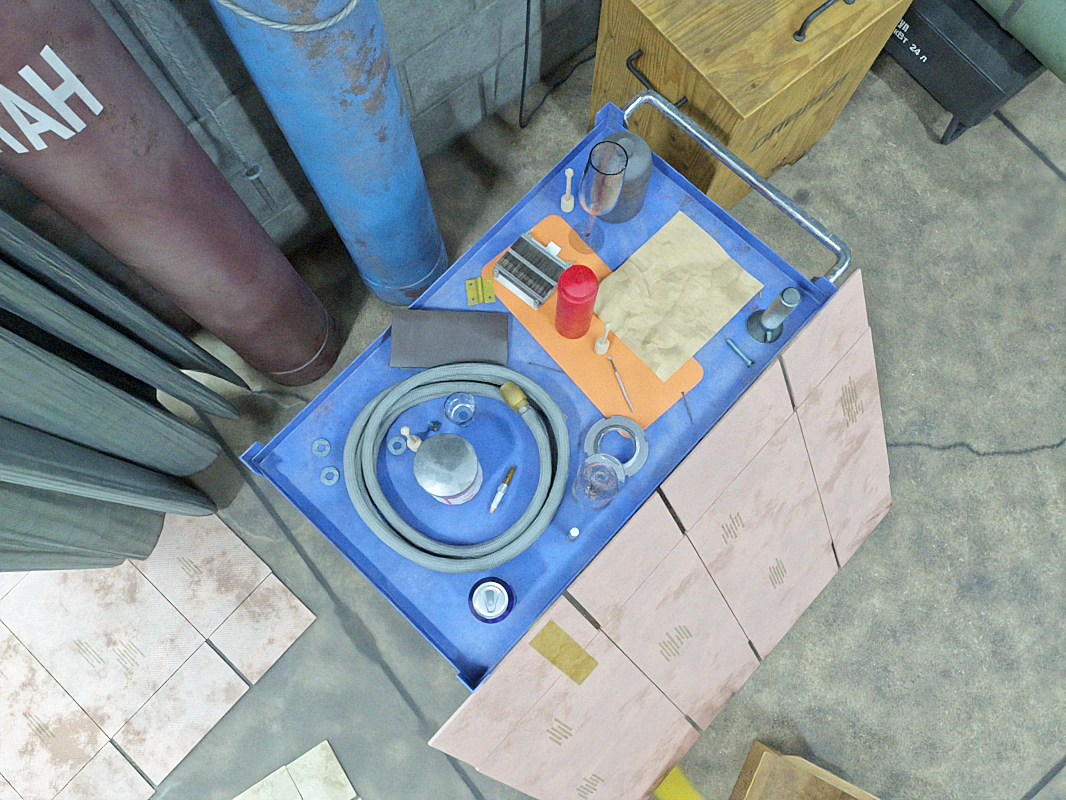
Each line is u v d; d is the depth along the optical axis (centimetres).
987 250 204.1
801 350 126.6
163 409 180.6
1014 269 202.9
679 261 123.1
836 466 156.3
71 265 114.9
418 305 120.4
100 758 174.5
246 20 100.1
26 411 120.7
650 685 147.3
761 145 171.8
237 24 101.8
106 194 102.0
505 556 108.1
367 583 184.1
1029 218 206.2
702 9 148.2
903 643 181.8
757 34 147.0
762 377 122.7
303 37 103.3
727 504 134.2
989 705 178.8
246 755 175.4
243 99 147.7
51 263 106.9
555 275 119.9
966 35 186.6
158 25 123.2
